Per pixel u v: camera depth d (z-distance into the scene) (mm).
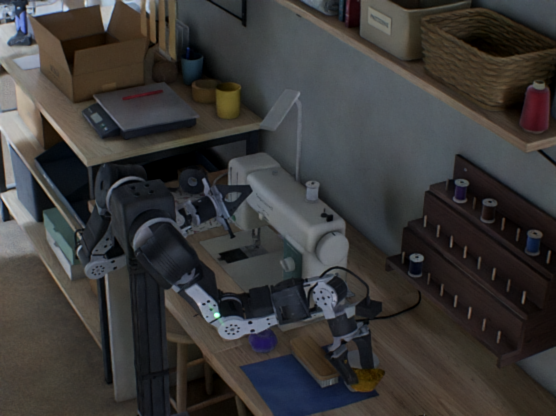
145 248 2116
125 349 3472
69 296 3849
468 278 2401
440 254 2488
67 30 3792
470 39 2333
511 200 2416
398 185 2849
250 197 2798
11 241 4438
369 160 2950
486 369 2529
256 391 2448
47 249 4124
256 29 3369
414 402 2421
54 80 3669
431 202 2559
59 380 3650
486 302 2353
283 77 3282
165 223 2140
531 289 2290
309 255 2587
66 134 3344
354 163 3025
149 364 2422
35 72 3786
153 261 2098
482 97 2127
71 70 3787
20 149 4060
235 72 3572
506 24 2269
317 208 2640
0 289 4125
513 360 2299
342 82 2983
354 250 2990
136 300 2341
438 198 2543
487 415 2382
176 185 3298
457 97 2185
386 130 2840
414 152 2747
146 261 2099
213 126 3410
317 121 3158
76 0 4907
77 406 3533
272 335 2572
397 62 2344
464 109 2153
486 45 2334
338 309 2294
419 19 2312
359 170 3009
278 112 2935
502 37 2284
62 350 3799
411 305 2760
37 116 4048
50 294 4106
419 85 2273
